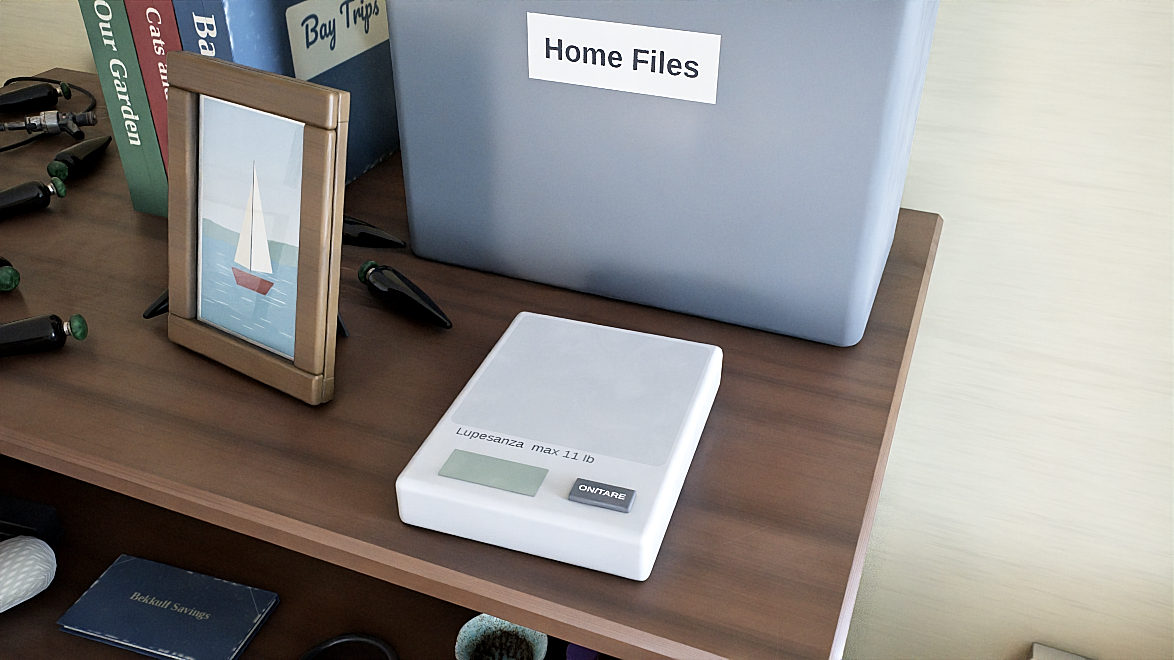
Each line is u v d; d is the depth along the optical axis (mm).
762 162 589
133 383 599
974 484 965
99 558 941
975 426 932
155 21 691
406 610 889
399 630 870
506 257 697
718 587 466
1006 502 961
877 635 1112
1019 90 770
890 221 660
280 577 922
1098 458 901
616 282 673
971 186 821
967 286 866
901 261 733
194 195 592
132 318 661
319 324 557
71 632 865
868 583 1079
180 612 872
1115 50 732
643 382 552
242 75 541
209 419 570
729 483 527
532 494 474
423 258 733
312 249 544
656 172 619
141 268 718
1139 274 806
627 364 567
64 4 1098
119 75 729
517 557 481
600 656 848
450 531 488
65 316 662
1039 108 771
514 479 483
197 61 557
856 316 619
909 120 619
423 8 623
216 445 551
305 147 529
